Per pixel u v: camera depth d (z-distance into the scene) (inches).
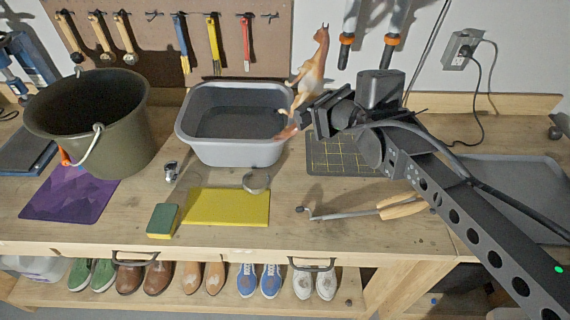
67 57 41.25
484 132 42.36
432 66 40.43
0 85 44.14
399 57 39.61
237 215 32.84
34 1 35.78
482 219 10.95
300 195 34.82
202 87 40.11
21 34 36.57
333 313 52.04
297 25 36.88
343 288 53.53
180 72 41.28
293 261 35.02
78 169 37.24
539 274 9.02
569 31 36.33
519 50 38.34
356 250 30.21
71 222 32.14
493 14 35.15
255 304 51.65
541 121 44.05
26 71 39.31
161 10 35.09
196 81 42.29
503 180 36.24
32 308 57.72
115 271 54.10
